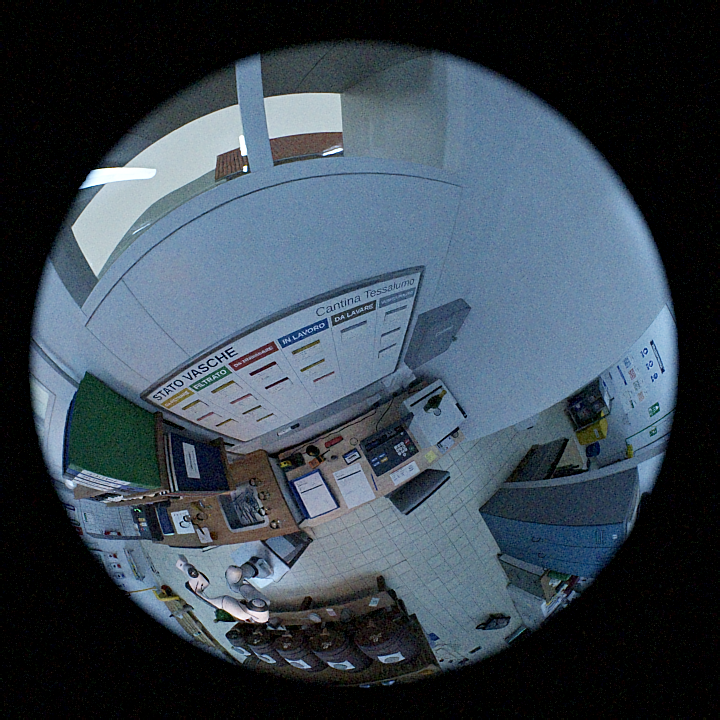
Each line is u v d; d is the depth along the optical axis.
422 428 1.114
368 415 1.400
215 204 0.158
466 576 0.867
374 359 0.803
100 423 0.122
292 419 0.889
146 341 0.233
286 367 0.556
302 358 0.556
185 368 0.337
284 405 0.736
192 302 0.261
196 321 0.295
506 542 0.855
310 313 0.441
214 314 0.312
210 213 0.167
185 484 0.349
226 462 0.633
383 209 0.305
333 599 0.866
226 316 0.334
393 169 0.224
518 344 0.616
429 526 1.381
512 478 1.420
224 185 0.141
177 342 0.294
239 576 0.434
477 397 1.007
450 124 0.136
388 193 0.275
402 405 1.255
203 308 0.286
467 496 1.506
